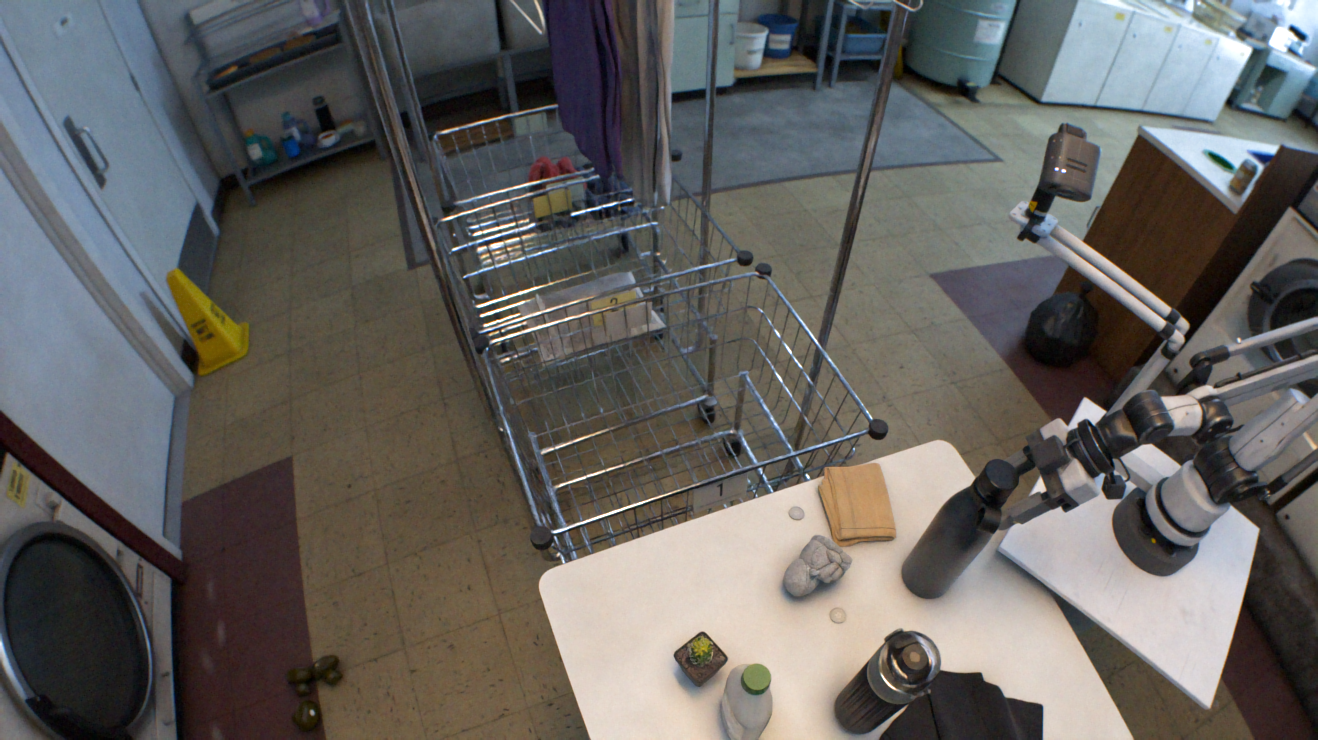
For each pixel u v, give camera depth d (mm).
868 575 950
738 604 924
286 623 1790
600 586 931
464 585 1864
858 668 886
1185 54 3343
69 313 1497
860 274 2541
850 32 3242
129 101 1770
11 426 1089
